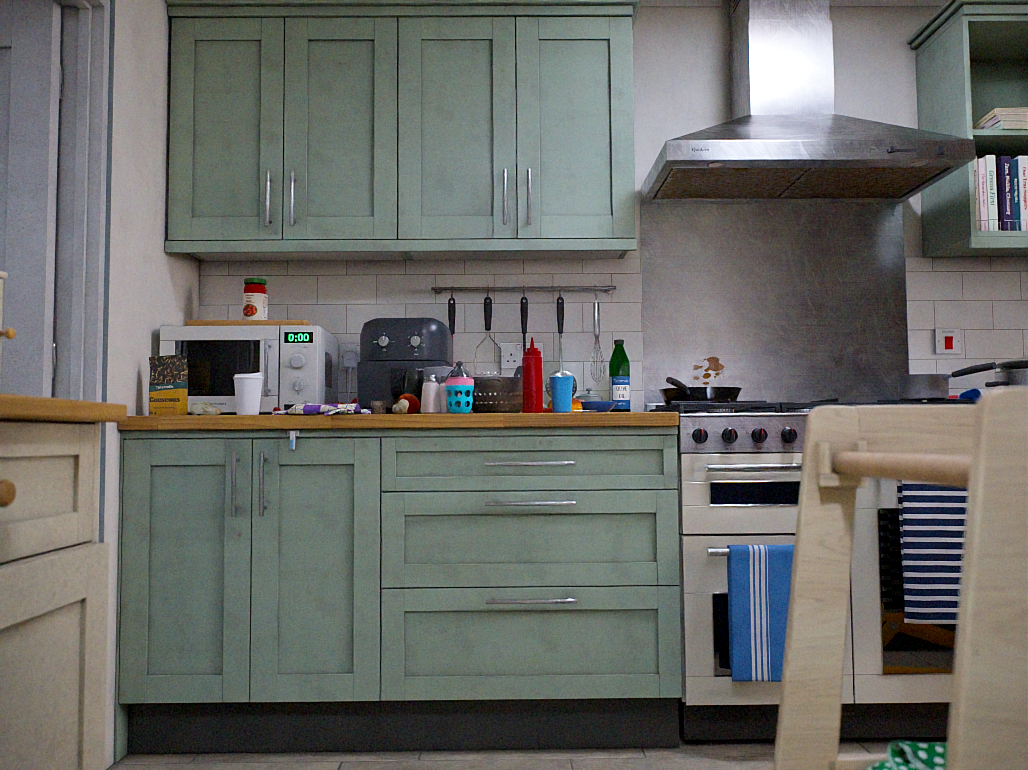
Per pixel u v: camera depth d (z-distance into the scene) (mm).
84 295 2245
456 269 2999
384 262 2998
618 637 2354
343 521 2365
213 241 2684
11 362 2194
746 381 2991
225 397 2567
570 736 2391
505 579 2352
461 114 2725
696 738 2399
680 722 2610
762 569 2289
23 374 2192
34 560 1150
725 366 2994
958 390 2991
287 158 2702
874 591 2355
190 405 2439
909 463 885
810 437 1099
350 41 2736
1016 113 2744
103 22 2294
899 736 2405
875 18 3079
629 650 2352
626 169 2711
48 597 1168
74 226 2248
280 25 2728
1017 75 3051
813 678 1080
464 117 2724
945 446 1100
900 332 3007
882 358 3001
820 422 1100
